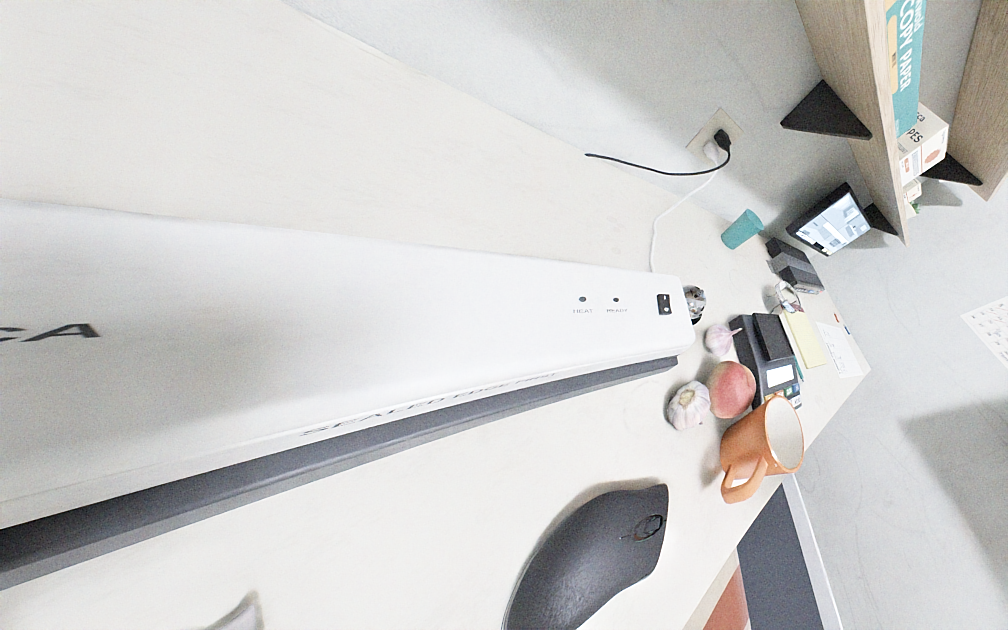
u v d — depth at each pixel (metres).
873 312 1.226
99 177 0.207
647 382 0.330
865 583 1.089
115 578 0.159
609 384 0.280
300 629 0.169
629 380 0.303
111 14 0.252
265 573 0.170
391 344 0.166
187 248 0.155
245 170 0.233
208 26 0.275
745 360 0.472
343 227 0.240
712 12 0.402
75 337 0.136
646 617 0.241
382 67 0.336
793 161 0.733
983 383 0.985
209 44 0.268
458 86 0.381
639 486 0.272
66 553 0.145
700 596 0.273
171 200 0.212
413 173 0.288
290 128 0.260
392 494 0.192
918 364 1.095
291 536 0.175
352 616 0.175
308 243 0.172
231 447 0.145
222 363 0.143
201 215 0.213
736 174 0.685
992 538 0.932
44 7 0.239
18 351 0.131
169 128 0.230
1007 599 0.910
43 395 0.129
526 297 0.217
